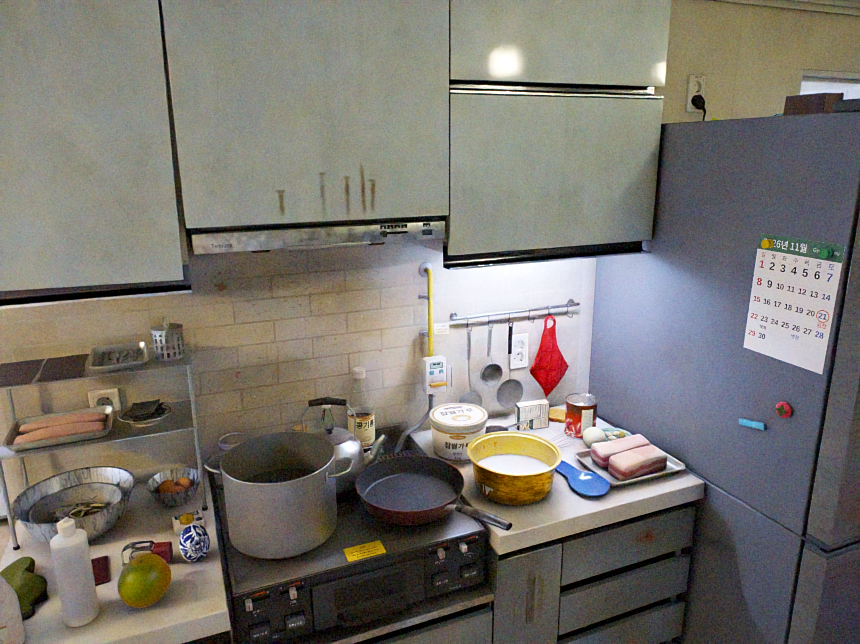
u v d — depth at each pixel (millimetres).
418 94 1452
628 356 1992
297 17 1315
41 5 1145
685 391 1780
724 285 1614
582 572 1653
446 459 1843
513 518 1563
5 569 1343
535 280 2095
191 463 1792
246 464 1533
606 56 1619
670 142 1733
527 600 1600
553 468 1591
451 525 1544
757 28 2205
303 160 1388
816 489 1434
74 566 1187
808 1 2229
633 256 1921
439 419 1841
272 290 1765
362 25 1369
